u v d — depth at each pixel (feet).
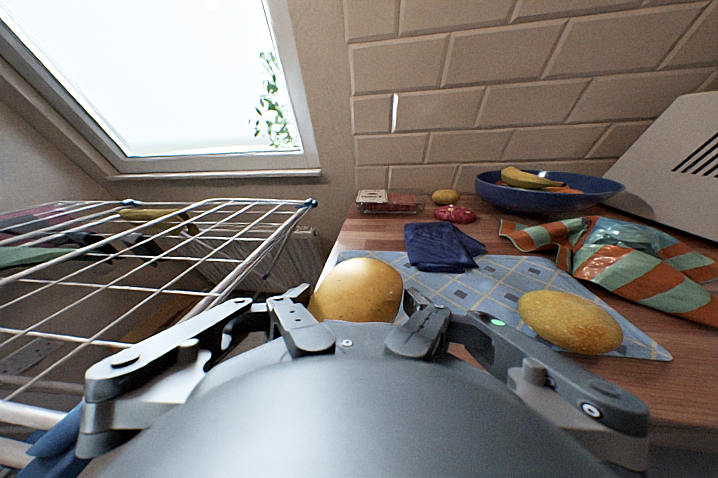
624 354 0.550
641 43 1.103
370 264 0.454
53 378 2.172
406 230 1.209
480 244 1.098
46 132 1.999
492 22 1.112
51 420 0.402
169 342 0.190
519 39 1.146
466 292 0.784
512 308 0.705
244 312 0.302
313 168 2.053
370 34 1.203
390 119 1.530
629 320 0.649
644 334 0.598
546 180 1.175
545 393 0.170
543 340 0.596
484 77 1.285
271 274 3.182
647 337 0.589
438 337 0.216
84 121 1.990
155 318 2.930
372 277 0.418
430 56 1.242
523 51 1.179
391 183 1.935
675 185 1.098
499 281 0.830
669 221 1.115
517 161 1.649
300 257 2.700
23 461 0.378
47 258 1.053
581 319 0.501
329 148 1.775
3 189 1.838
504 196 1.266
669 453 1.920
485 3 1.065
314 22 1.209
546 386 0.178
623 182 1.335
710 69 1.145
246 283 3.528
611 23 1.064
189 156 2.173
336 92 1.459
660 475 1.805
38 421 0.401
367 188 2.010
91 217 1.702
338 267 0.481
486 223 1.342
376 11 1.132
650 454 1.920
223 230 2.470
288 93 1.600
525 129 1.471
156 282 3.144
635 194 1.269
